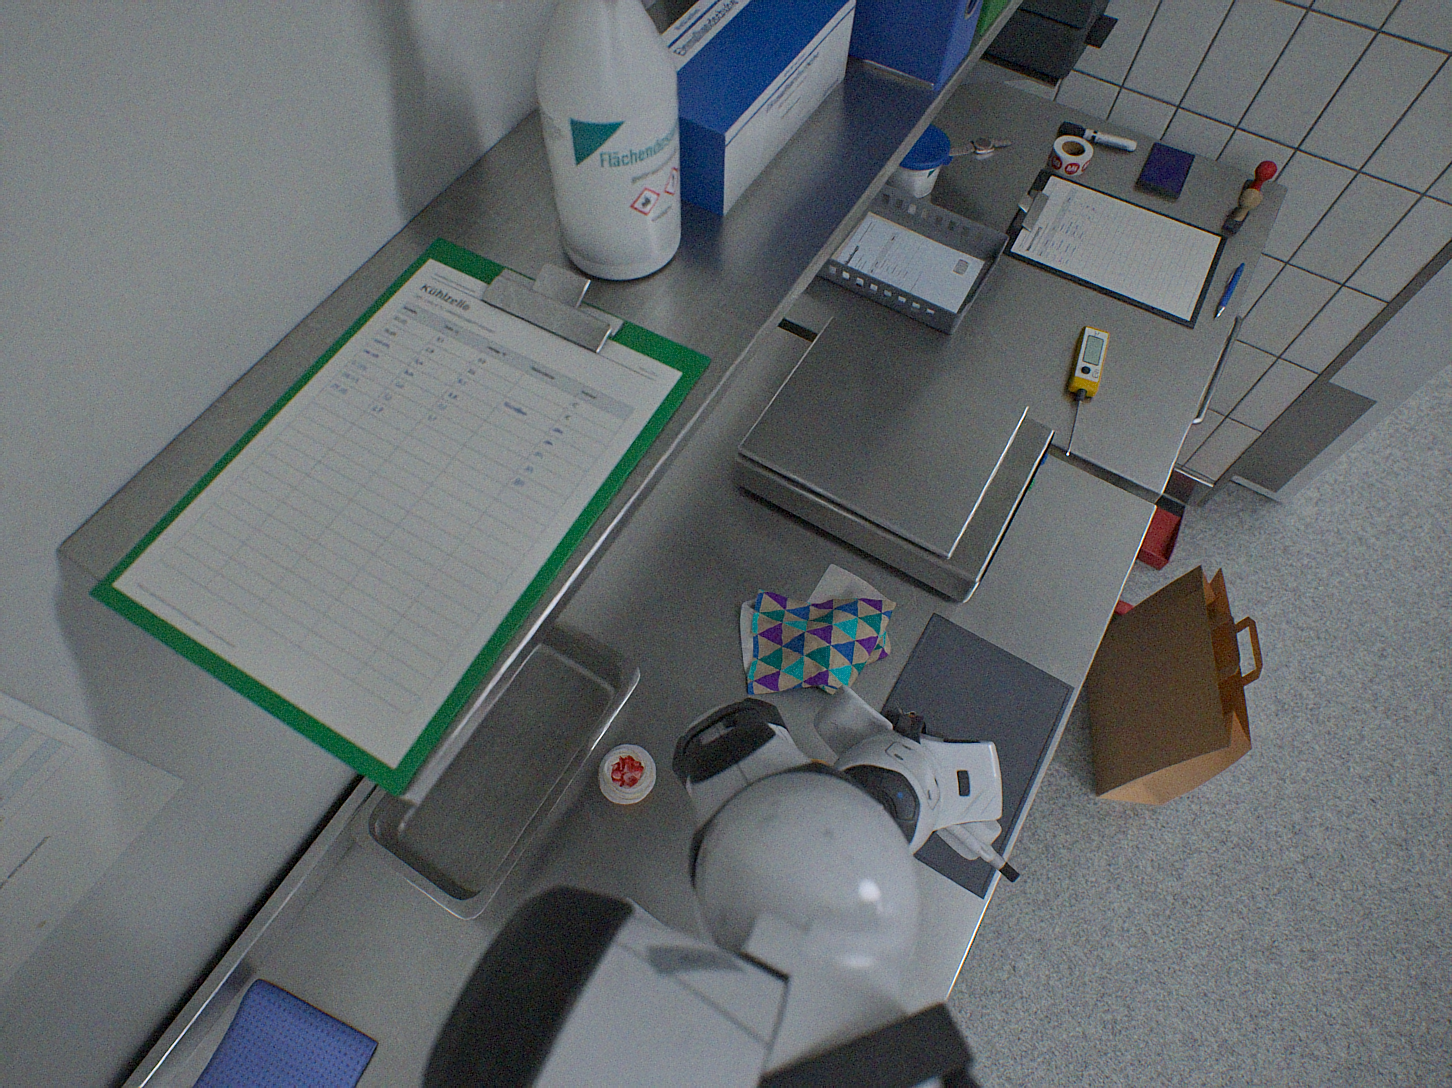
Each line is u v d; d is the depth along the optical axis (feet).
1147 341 4.371
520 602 1.626
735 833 1.209
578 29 1.557
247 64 1.571
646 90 1.635
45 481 1.612
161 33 1.416
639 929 1.042
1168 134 5.129
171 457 1.789
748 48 2.072
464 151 2.178
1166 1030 5.446
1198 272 4.580
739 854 1.179
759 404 4.170
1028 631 3.624
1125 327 4.414
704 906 1.207
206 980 2.849
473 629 1.595
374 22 1.764
